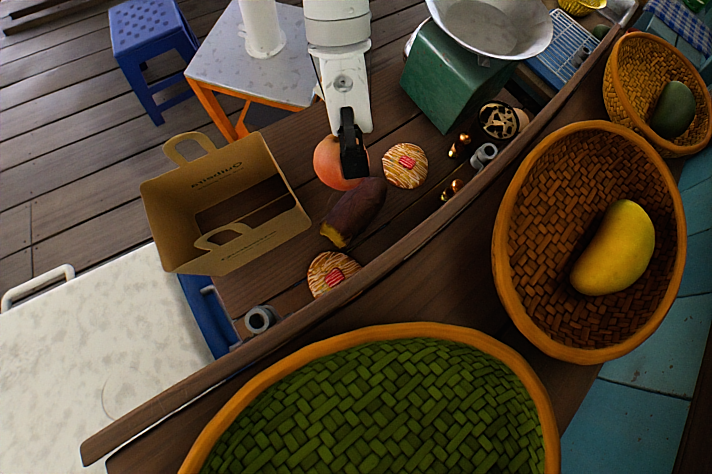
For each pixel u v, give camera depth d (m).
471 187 0.245
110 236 0.613
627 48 0.433
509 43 0.569
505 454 0.081
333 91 0.303
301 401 0.094
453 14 0.591
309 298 0.338
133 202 0.745
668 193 0.230
